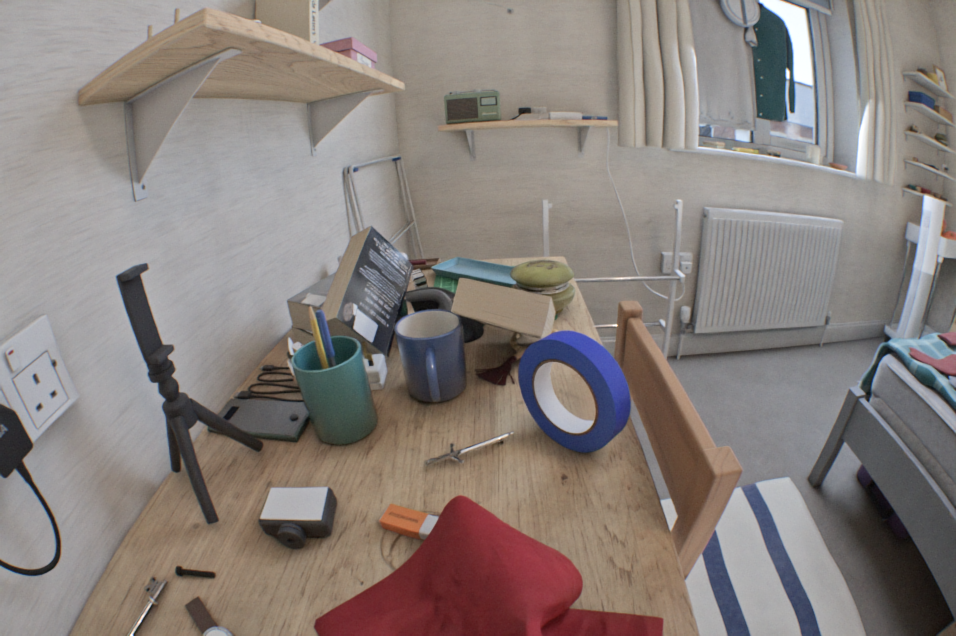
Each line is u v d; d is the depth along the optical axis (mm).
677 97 1282
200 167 459
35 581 121
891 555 648
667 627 214
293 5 479
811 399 1453
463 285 472
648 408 440
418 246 1672
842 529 829
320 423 415
